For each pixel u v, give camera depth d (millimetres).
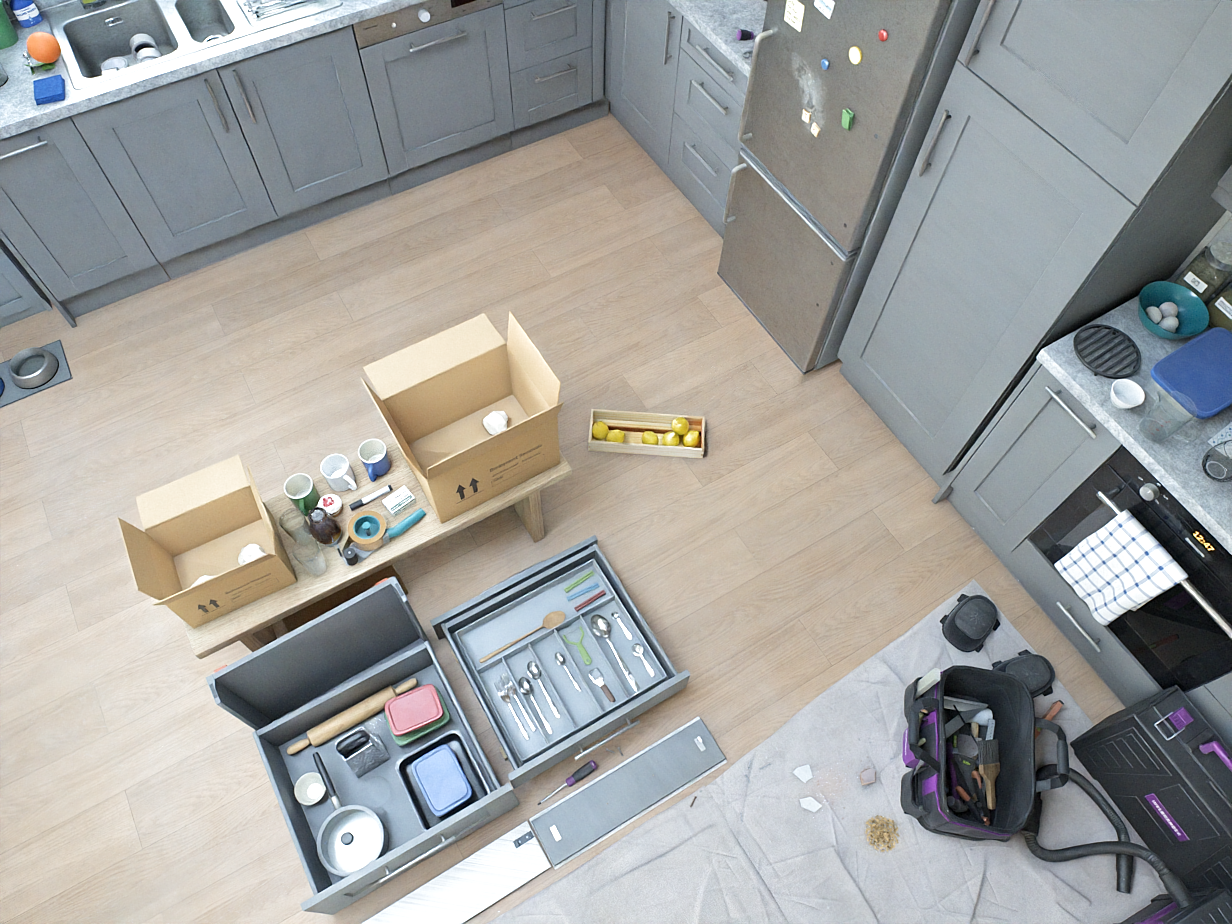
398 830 2424
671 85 3383
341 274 3556
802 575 2914
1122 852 2368
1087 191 1966
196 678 2696
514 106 3698
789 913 2388
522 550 2942
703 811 2522
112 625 2777
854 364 3121
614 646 2613
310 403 3229
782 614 2843
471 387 2570
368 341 3382
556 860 2430
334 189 3540
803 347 3181
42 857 2420
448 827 2240
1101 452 2272
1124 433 2154
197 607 2240
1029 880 2437
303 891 2396
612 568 2915
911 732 2380
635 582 2891
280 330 3402
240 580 2240
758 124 2812
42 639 2747
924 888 2425
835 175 2582
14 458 3085
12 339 3359
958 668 2521
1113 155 1867
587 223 3728
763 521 3015
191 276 3538
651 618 2828
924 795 2437
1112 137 1851
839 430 3212
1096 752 2505
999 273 2326
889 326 2855
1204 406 2111
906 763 2530
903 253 2624
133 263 3312
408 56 3257
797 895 2410
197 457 3102
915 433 2976
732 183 3021
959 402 2698
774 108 2699
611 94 3871
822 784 2570
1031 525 2648
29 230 2986
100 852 2432
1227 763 2179
